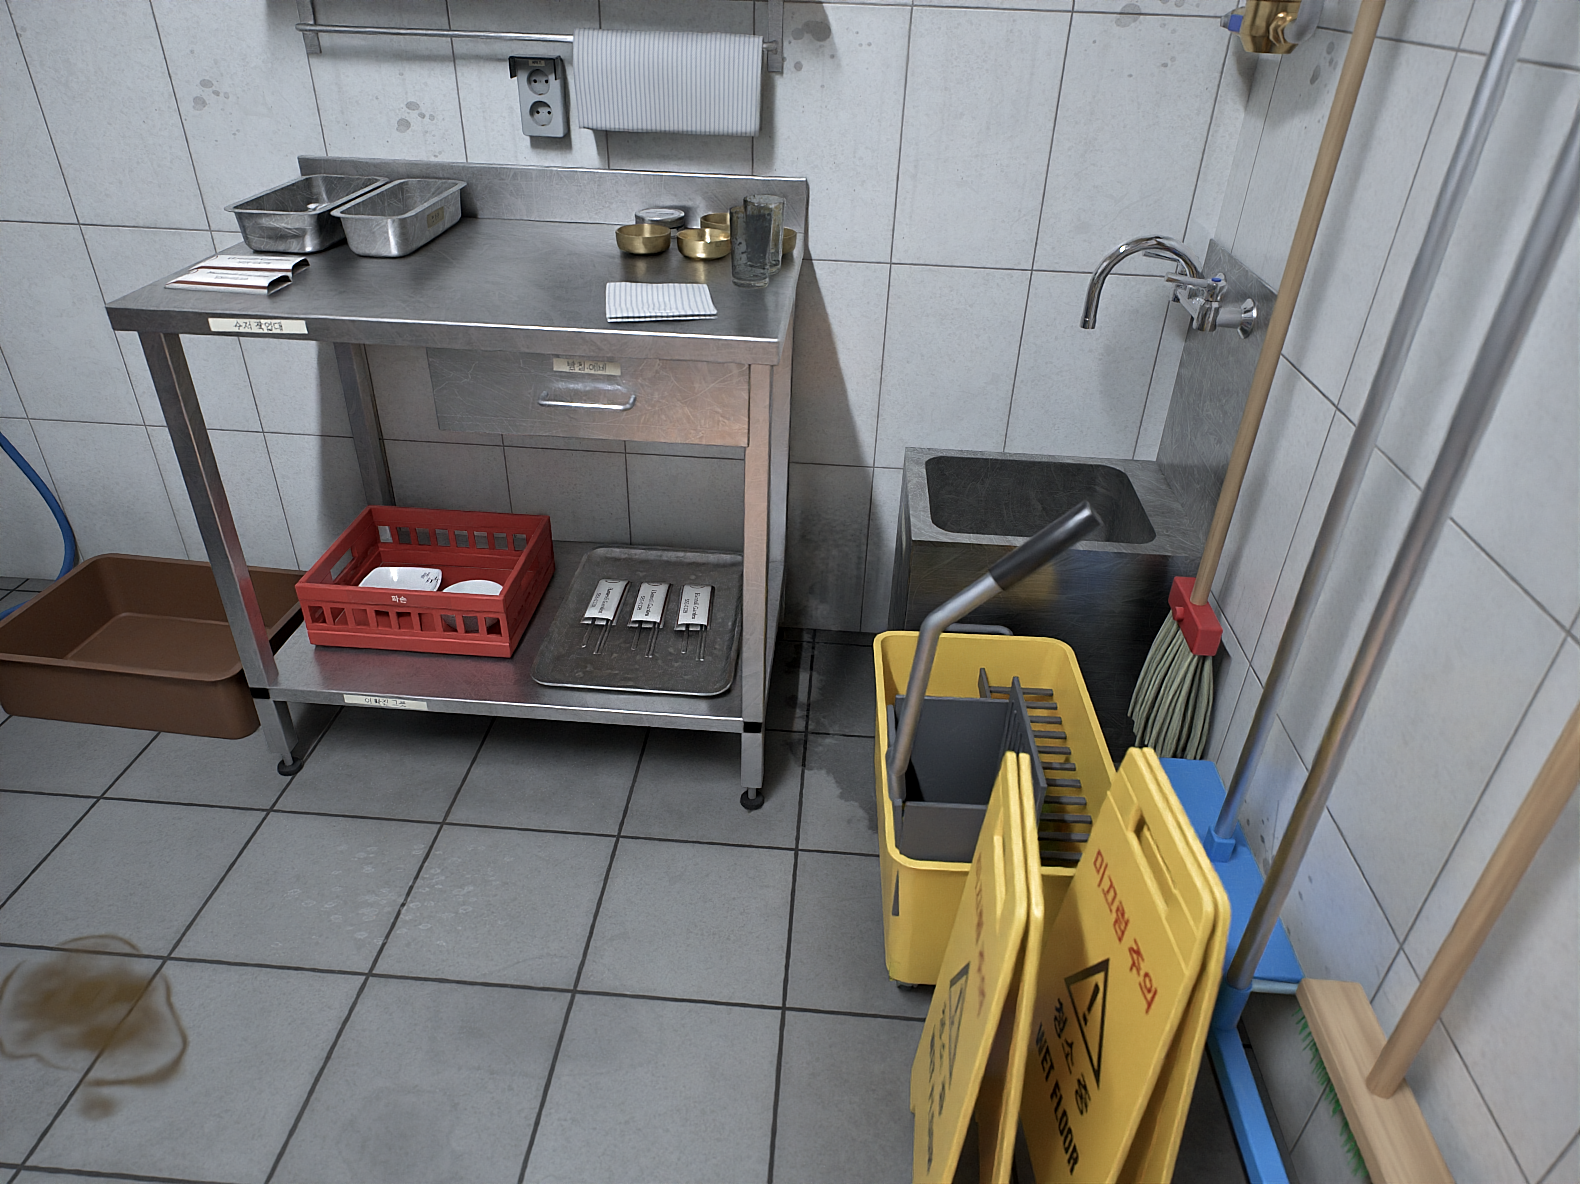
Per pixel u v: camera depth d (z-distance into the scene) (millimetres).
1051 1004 1172
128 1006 1407
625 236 1589
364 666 1751
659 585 1965
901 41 1626
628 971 1480
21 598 2252
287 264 1461
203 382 2030
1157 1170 1007
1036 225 1760
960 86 1654
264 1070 1335
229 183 1820
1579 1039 814
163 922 1529
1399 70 1179
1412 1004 936
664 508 2107
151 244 1889
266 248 1556
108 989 1429
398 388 2007
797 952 1516
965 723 1421
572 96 1704
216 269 1456
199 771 1806
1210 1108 1328
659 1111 1303
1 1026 1377
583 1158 1250
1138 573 1679
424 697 1686
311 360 1989
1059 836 1414
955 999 1067
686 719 1669
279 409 2050
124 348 2004
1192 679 1544
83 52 1722
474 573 2003
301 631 1834
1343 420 1259
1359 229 1249
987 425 1960
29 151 1816
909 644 1687
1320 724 1269
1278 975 1219
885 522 2087
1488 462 973
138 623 2174
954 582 1714
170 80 1736
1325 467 1298
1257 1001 1396
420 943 1511
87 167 1823
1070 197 1732
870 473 2031
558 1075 1341
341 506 2160
